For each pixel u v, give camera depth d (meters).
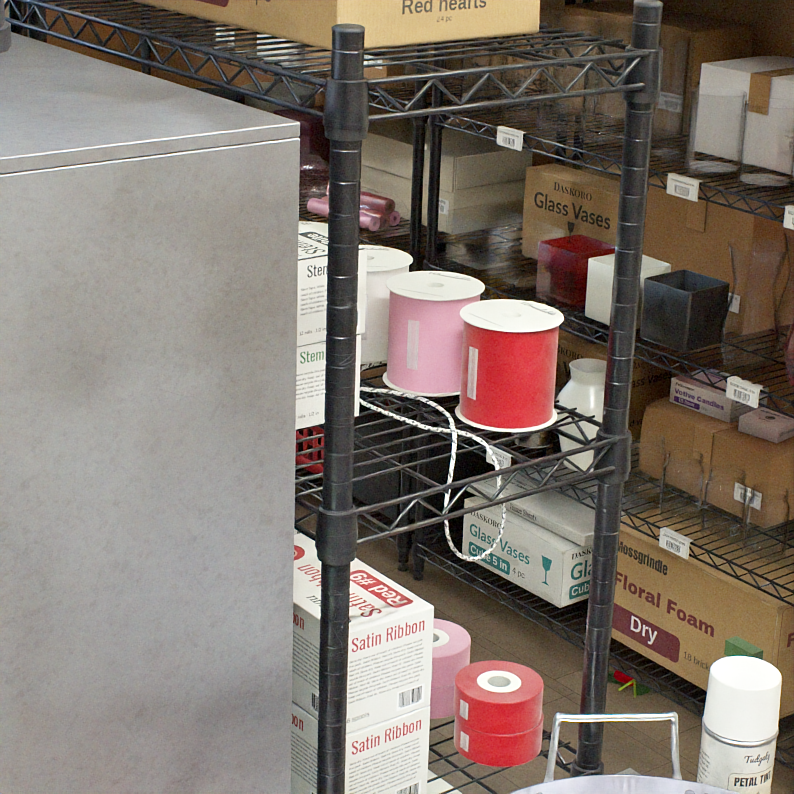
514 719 1.801
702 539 3.641
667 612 3.612
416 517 4.170
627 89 1.561
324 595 1.536
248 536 1.455
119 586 1.390
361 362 1.862
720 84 3.432
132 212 1.300
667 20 3.697
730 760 1.552
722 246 3.534
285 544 1.481
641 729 3.616
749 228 3.468
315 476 1.580
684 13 3.796
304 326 1.647
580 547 3.869
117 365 1.330
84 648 1.387
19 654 1.352
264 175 1.361
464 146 4.448
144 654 1.425
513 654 3.895
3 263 1.248
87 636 1.385
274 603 1.493
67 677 1.385
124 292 1.315
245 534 1.452
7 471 1.299
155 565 1.406
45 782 1.402
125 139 1.289
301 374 1.664
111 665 1.408
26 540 1.326
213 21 1.649
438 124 3.836
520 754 1.816
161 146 1.298
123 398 1.342
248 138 1.342
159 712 1.451
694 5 3.874
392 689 1.681
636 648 3.708
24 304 1.267
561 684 3.778
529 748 1.821
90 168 1.268
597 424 1.735
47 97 1.425
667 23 3.657
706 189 3.600
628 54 1.550
